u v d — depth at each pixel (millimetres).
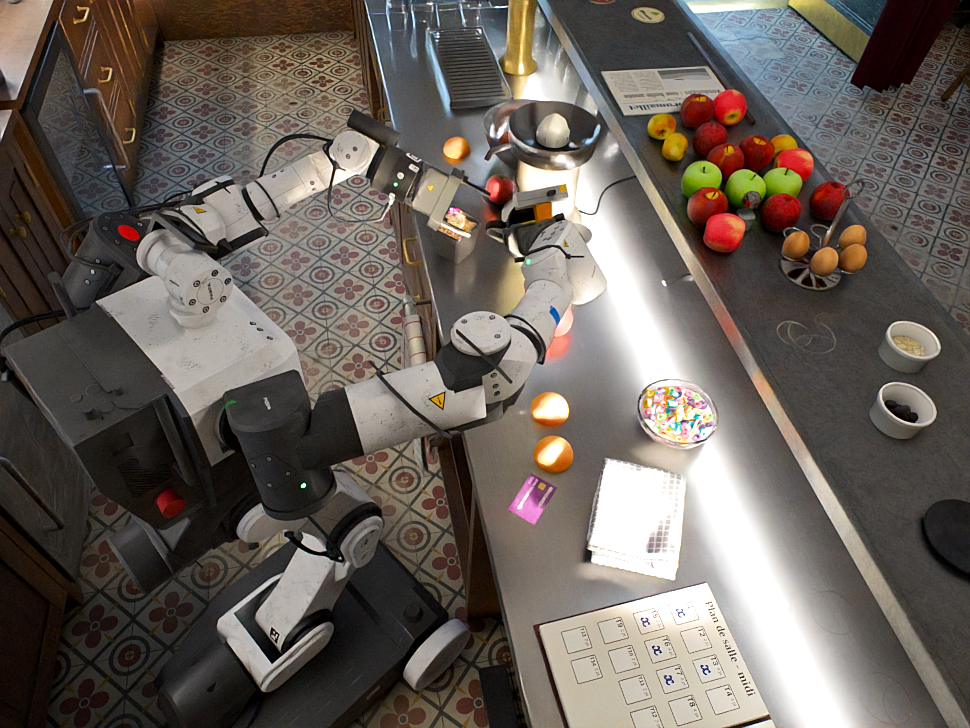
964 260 3085
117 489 891
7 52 2108
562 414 1352
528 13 2061
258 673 1589
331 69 3899
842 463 1091
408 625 1785
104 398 848
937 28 3692
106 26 2962
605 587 1157
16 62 2075
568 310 1466
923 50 3790
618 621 1106
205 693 1542
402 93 2091
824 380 1195
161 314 944
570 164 1491
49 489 1868
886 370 1214
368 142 1279
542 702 1043
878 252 1408
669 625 1105
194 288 845
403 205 2284
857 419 1146
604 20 2002
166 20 3940
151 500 950
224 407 890
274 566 1914
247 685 1590
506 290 1585
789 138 1559
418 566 2107
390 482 2282
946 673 894
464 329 906
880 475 1080
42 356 883
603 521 1164
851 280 1355
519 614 1124
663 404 1335
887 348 1208
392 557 1923
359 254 2961
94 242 1005
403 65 2193
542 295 994
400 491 2263
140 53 3449
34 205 2047
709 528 1232
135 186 3187
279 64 3911
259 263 2903
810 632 1124
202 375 881
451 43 2249
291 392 853
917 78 4083
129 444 865
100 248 1004
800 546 1217
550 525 1224
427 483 2285
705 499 1268
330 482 902
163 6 3883
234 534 1220
